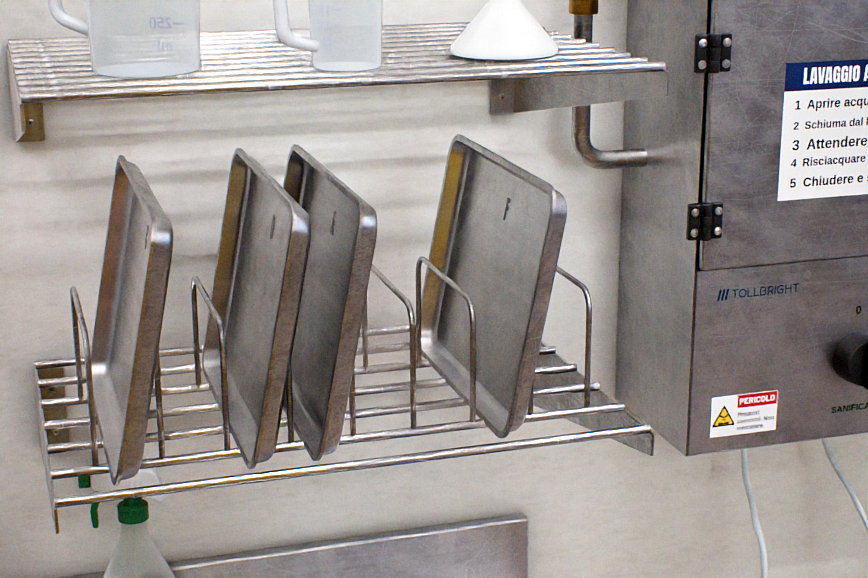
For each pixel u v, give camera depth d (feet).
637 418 6.148
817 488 6.522
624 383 5.975
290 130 5.378
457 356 5.171
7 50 4.865
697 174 5.195
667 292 5.514
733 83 5.083
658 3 5.374
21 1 4.982
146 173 5.264
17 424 5.371
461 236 5.253
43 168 5.152
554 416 4.766
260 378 4.598
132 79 4.121
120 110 5.177
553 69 4.229
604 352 6.017
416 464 5.899
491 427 4.637
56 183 5.180
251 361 4.743
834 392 5.600
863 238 5.412
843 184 5.323
